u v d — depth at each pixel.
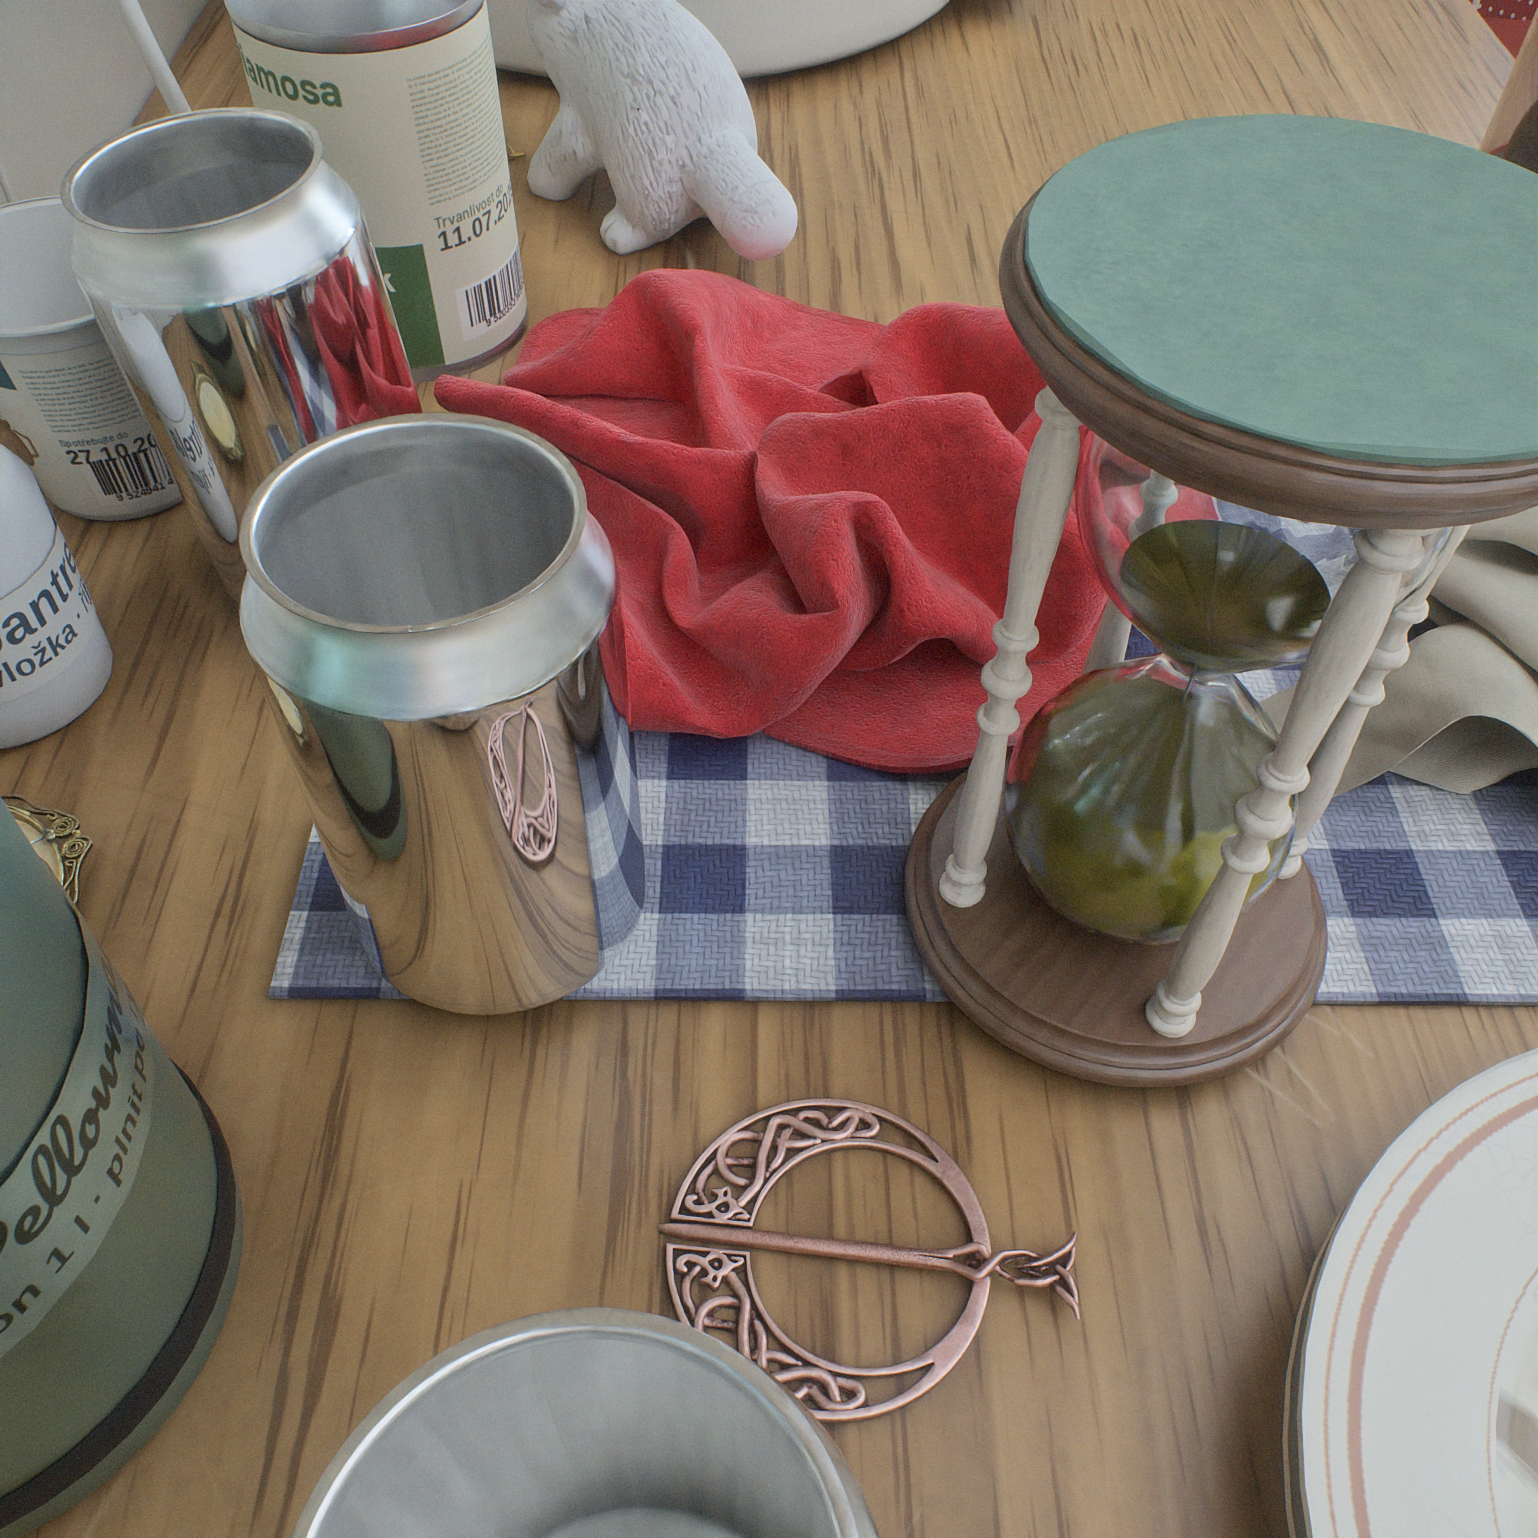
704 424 0.410
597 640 0.239
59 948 0.199
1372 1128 0.293
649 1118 0.292
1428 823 0.343
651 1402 0.192
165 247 0.297
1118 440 0.190
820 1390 0.258
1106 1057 0.289
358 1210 0.278
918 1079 0.299
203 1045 0.301
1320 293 0.193
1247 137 0.222
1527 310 0.191
